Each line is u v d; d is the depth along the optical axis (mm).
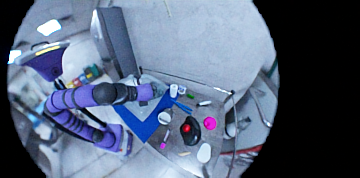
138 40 556
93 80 3133
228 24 96
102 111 1378
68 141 652
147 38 481
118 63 702
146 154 598
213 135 145
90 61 2988
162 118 267
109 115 1261
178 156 140
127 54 734
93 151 612
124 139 644
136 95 210
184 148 158
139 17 392
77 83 2477
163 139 213
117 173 370
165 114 263
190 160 111
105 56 732
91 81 3060
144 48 569
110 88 168
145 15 354
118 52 648
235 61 148
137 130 267
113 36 545
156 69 620
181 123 249
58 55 183
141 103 225
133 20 442
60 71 222
